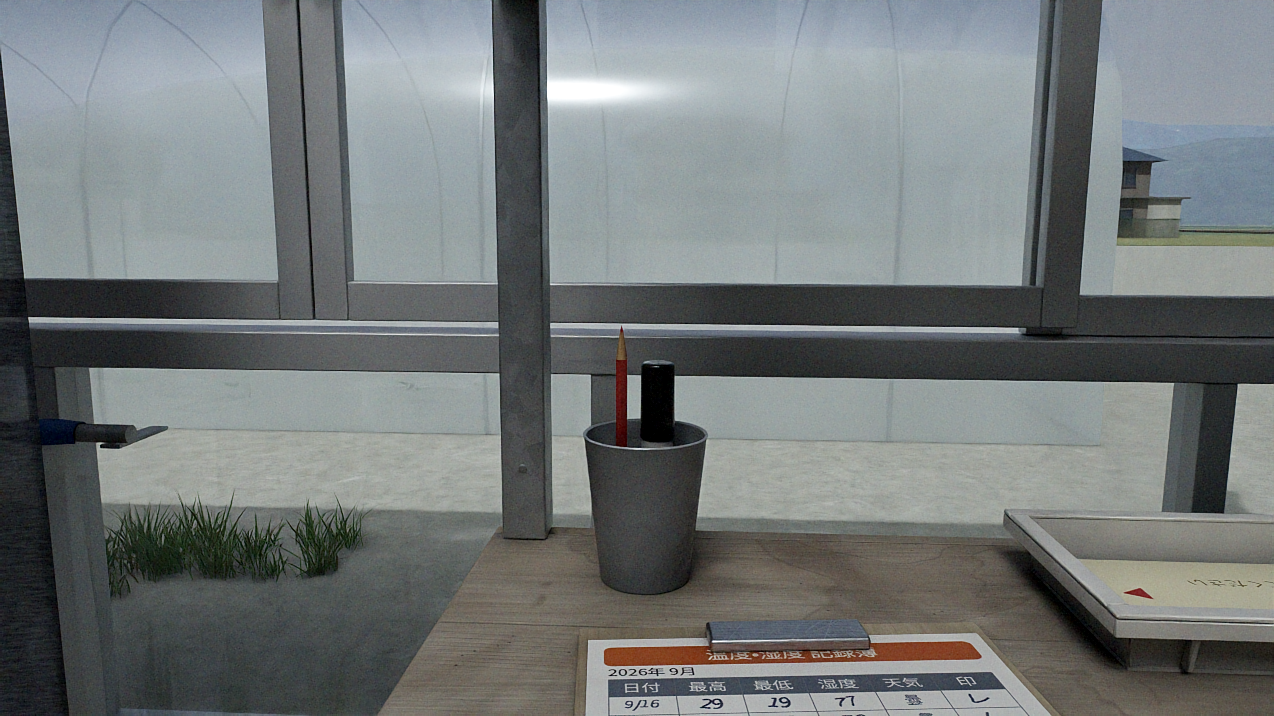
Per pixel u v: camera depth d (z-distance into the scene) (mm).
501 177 553
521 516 586
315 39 848
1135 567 512
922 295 848
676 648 431
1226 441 851
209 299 893
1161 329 870
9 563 720
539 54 542
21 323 695
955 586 516
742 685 397
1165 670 419
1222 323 866
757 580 524
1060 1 809
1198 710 386
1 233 683
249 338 893
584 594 503
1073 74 810
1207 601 466
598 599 496
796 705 381
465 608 484
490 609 483
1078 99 813
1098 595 422
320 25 845
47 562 725
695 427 532
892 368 858
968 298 846
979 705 381
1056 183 825
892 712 375
